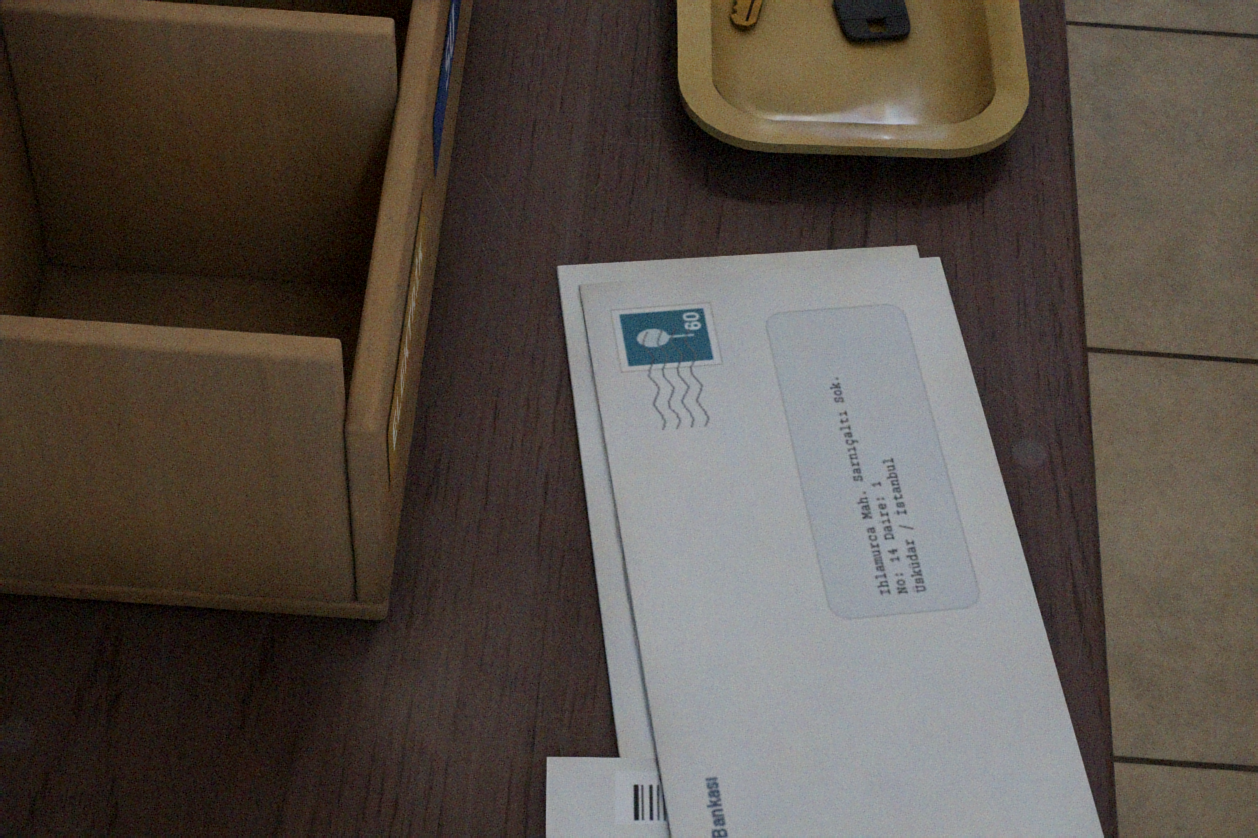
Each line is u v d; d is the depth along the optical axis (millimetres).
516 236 791
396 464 698
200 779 671
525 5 854
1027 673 696
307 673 692
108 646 695
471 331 767
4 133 703
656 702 686
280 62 695
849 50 843
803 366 760
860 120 823
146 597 699
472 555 718
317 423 635
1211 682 1656
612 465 734
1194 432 1781
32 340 617
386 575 692
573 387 754
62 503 668
